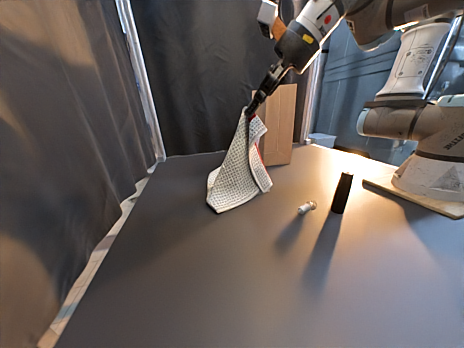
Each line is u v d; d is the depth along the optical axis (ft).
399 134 1.247
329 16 0.807
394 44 5.662
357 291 0.622
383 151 6.557
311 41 0.856
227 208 1.154
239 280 0.685
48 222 0.627
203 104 2.378
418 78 1.170
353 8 0.839
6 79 0.575
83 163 0.874
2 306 0.452
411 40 1.147
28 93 0.640
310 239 0.872
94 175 0.942
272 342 0.501
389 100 1.246
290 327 0.532
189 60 2.134
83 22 1.117
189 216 1.113
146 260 0.800
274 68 0.946
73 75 0.955
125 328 0.552
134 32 1.781
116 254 0.844
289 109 1.743
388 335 0.502
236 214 1.108
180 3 1.892
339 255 0.772
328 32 0.867
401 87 1.202
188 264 0.768
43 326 0.547
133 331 0.543
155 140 2.282
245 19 2.096
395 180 1.310
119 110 1.460
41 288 0.556
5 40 0.584
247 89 2.436
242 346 0.496
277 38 0.942
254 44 2.243
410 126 1.167
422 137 1.149
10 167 0.526
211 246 0.861
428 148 1.119
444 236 0.845
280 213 1.094
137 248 0.874
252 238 0.899
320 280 0.668
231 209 1.165
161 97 2.259
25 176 0.570
